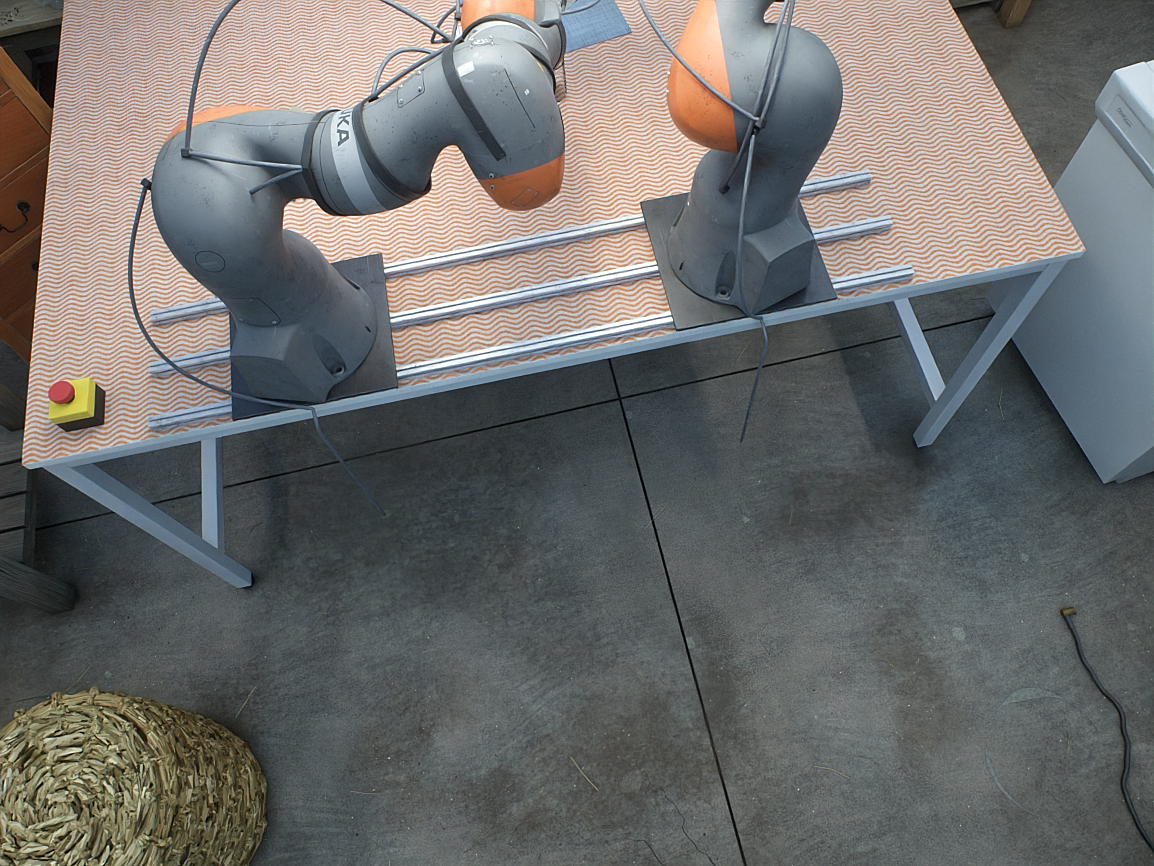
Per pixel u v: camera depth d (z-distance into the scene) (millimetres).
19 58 2988
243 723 2135
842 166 1635
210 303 1569
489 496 2346
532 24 1244
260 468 2422
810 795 1992
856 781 1998
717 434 2382
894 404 2388
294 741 2110
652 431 2398
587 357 1543
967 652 2103
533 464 2378
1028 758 1996
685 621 2175
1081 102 2794
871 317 2507
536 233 1612
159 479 2427
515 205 1137
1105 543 2193
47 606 2218
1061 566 2176
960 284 1568
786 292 1470
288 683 2169
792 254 1366
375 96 1132
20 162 2051
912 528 2240
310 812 2040
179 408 1502
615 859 1961
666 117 1711
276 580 2283
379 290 1548
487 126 1046
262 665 2192
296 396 1444
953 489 2277
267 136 1124
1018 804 1957
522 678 2141
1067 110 2783
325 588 2265
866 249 1554
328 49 1848
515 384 2485
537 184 1107
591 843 1978
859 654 2116
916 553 2212
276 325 1341
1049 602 2140
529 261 1587
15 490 2193
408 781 2057
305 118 1119
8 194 2076
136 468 2445
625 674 2130
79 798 1627
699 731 2065
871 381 2422
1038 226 1553
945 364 2430
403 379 1492
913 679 2084
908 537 2230
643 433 2397
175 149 1122
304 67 1830
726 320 1482
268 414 1486
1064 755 1994
